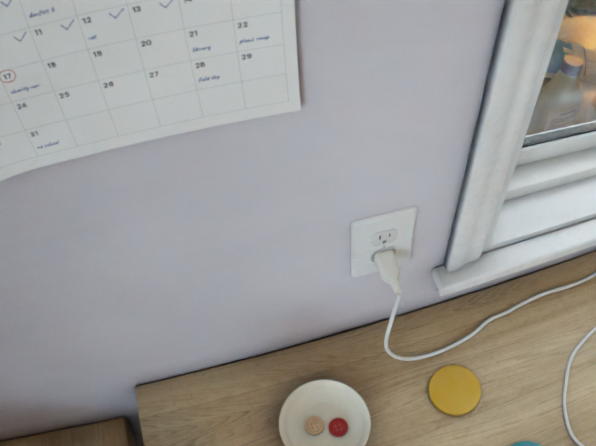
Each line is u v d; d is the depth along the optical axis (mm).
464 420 769
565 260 993
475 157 618
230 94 427
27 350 550
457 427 760
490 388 808
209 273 594
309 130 502
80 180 421
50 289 496
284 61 426
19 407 632
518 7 474
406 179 618
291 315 739
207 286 611
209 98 420
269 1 382
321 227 619
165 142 438
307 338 810
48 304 511
